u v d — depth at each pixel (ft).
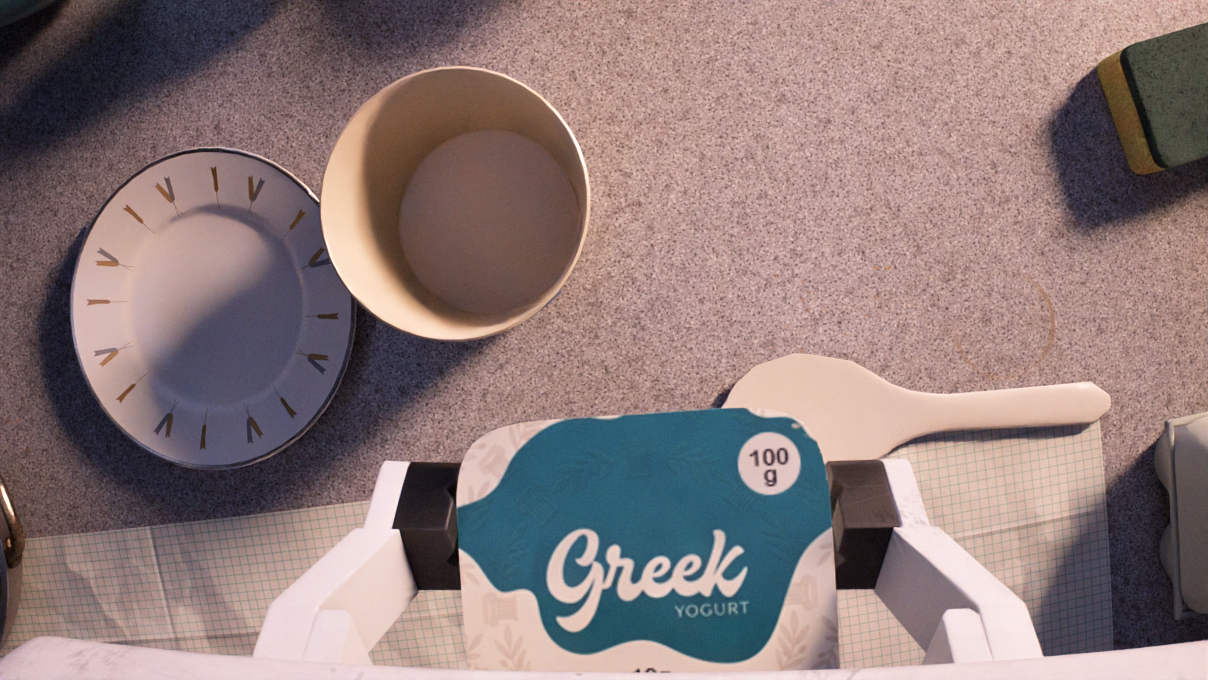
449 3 1.382
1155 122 1.249
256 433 1.371
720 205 1.382
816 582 0.455
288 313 1.389
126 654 0.360
